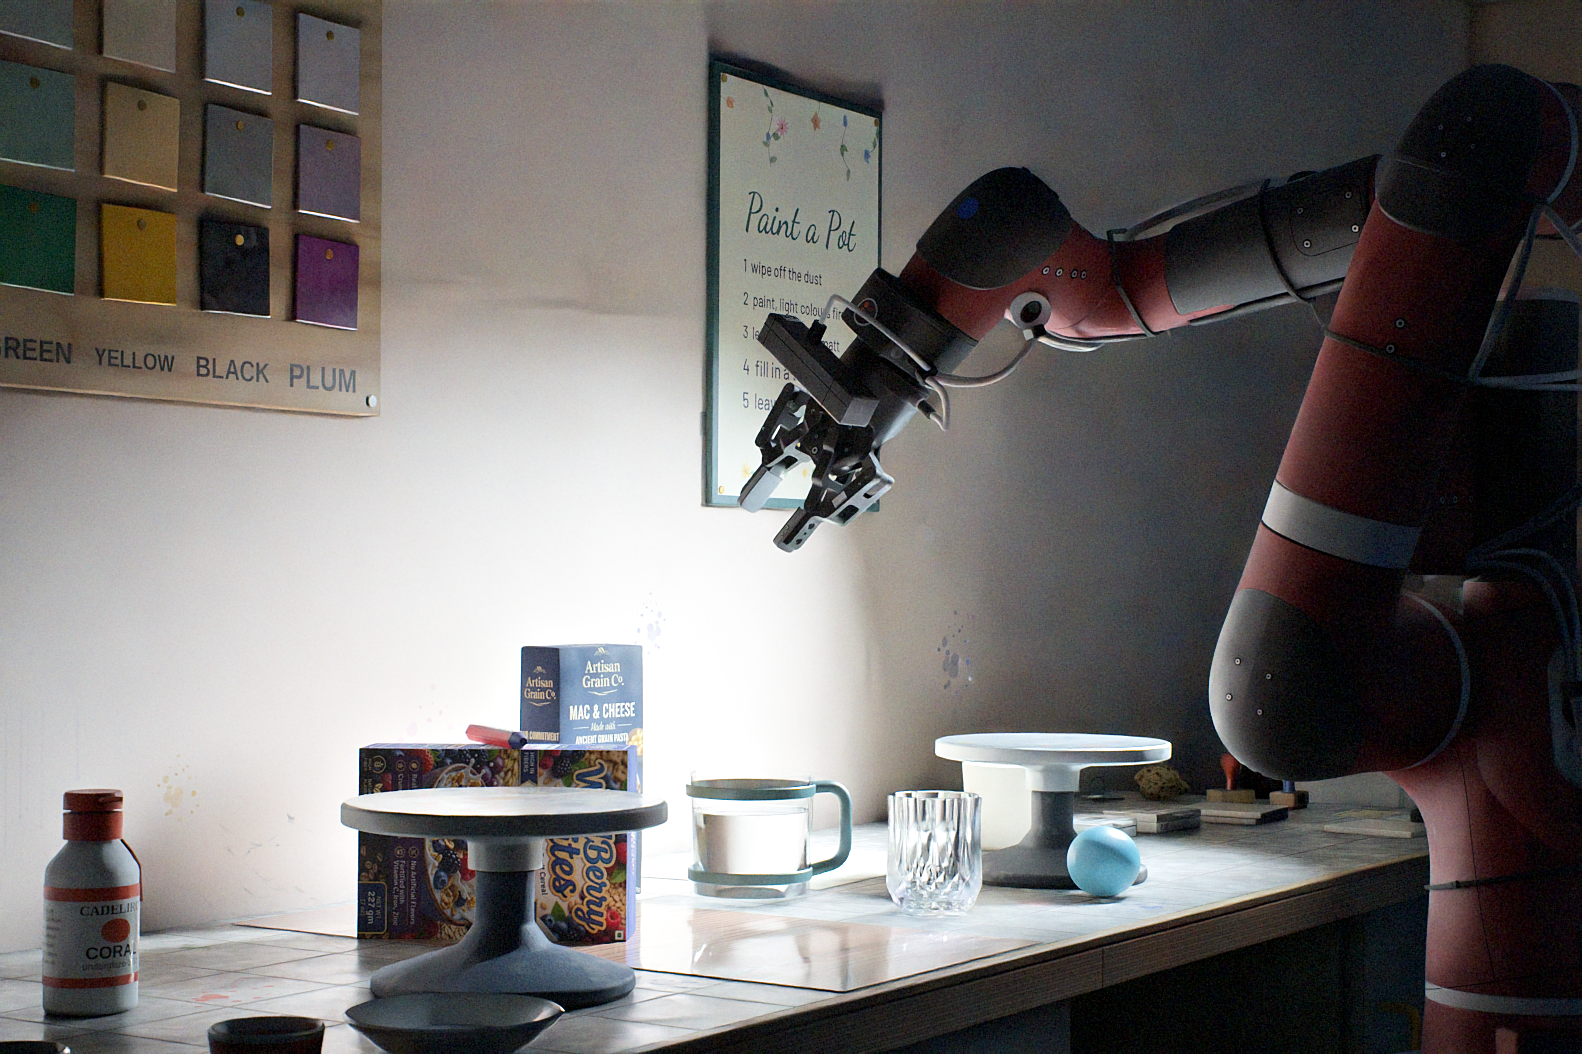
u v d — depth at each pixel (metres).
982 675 2.983
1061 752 2.168
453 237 2.197
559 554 2.320
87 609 1.862
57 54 1.824
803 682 2.661
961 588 2.941
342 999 1.606
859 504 2.001
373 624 2.114
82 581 1.858
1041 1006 1.882
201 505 1.954
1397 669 1.797
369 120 2.092
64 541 1.844
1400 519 1.737
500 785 1.857
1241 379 3.612
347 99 2.063
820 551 2.688
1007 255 1.950
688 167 2.488
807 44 2.666
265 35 1.987
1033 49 3.086
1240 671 1.784
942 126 2.902
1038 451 3.100
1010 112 3.038
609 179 2.382
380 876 1.861
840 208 2.703
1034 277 1.976
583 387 2.349
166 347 1.909
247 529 1.994
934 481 2.889
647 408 2.432
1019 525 3.059
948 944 1.849
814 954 1.795
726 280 2.526
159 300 1.896
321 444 2.063
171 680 1.929
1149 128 3.358
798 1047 1.562
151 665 1.913
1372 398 1.717
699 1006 1.584
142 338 1.889
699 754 2.504
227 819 1.978
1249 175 3.633
